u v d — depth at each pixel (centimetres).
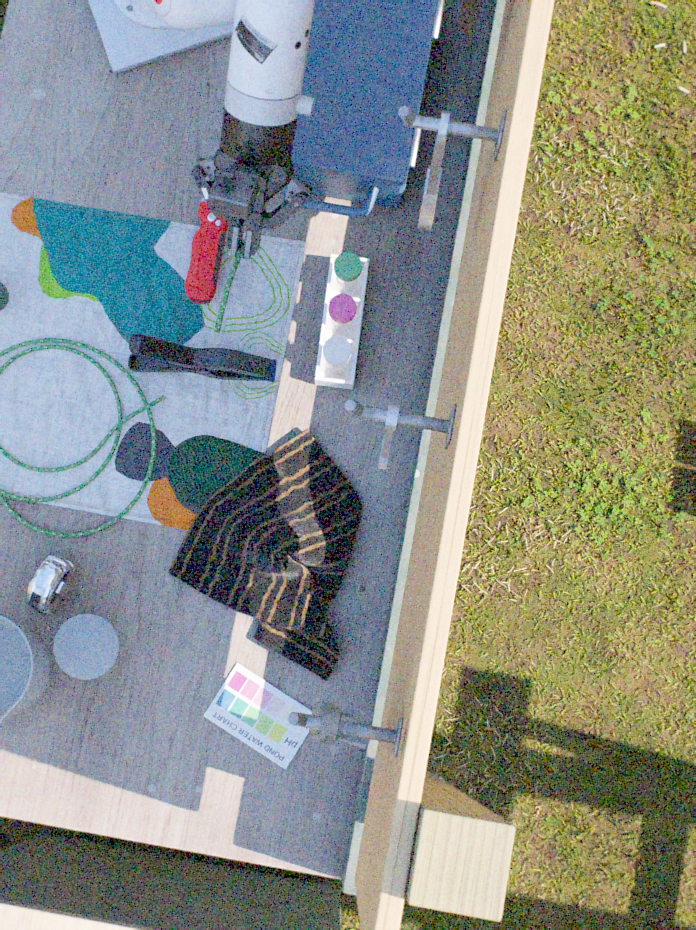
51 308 177.6
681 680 257.8
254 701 170.2
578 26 276.4
